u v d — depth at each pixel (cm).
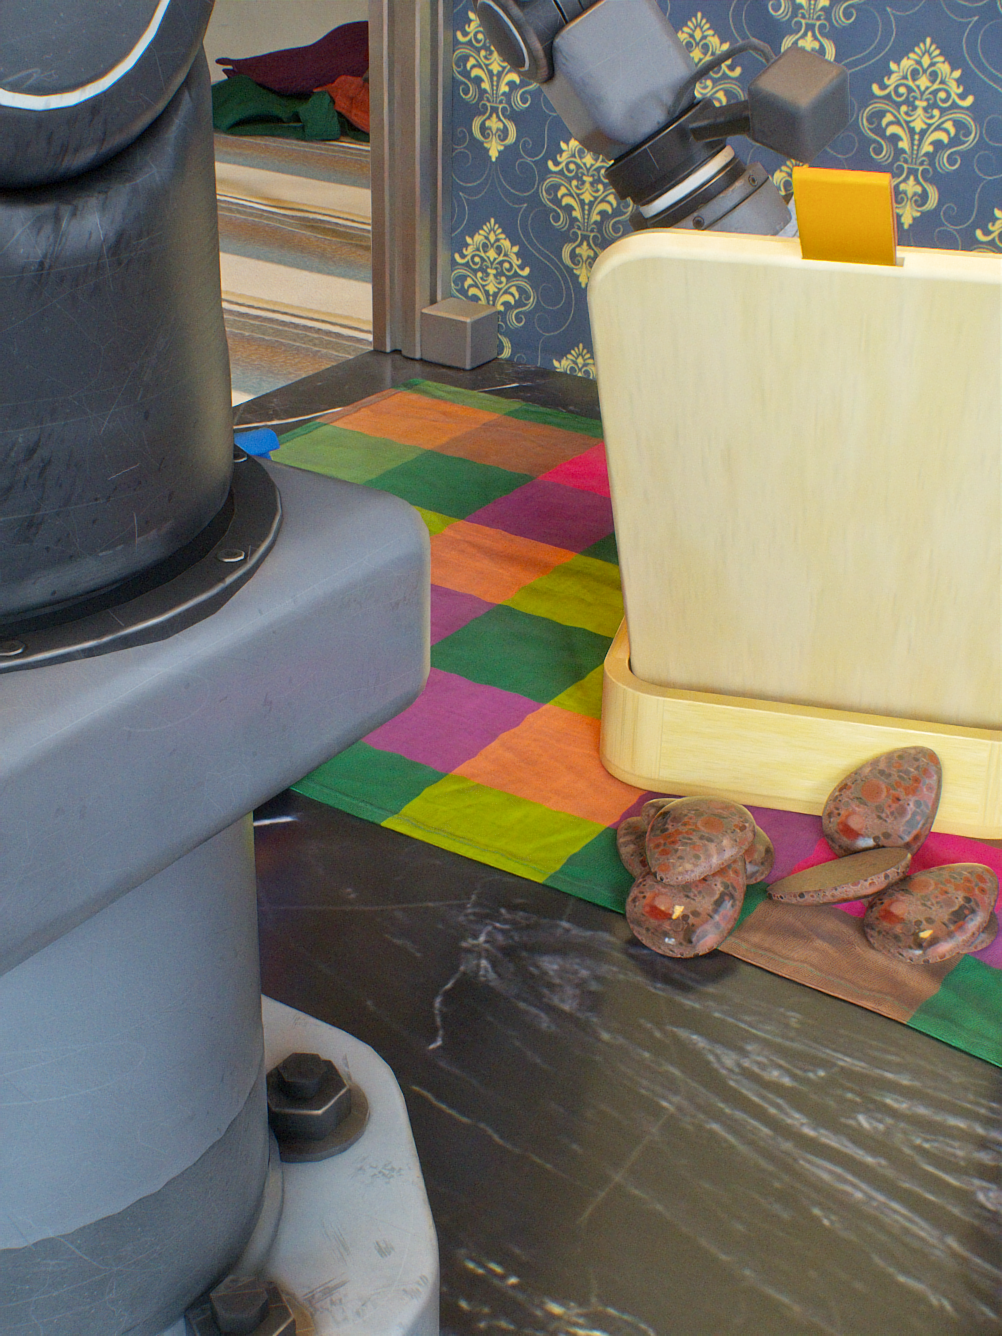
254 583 28.0
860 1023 48.8
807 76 59.1
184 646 26.6
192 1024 30.7
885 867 51.5
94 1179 30.2
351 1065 39.6
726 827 52.4
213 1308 32.2
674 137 66.4
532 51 65.7
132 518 26.3
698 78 63.6
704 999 49.5
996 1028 48.6
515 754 60.6
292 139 225.9
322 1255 34.8
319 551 29.1
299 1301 33.8
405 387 92.4
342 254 180.5
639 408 47.5
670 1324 39.7
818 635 55.1
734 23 83.5
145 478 26.3
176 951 29.8
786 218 68.1
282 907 52.9
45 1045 28.6
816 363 44.5
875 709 58.2
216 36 451.3
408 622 31.0
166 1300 32.3
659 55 66.1
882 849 53.4
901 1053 47.7
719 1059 47.4
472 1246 41.5
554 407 90.5
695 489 50.0
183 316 26.4
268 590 28.1
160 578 27.7
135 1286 31.6
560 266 93.1
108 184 24.6
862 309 42.6
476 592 71.5
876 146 82.0
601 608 70.3
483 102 92.1
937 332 42.7
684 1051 47.6
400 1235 35.3
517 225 93.6
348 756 60.3
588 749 61.0
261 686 28.1
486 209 94.2
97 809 25.7
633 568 54.1
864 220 39.9
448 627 68.8
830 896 51.5
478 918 52.6
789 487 49.1
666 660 58.3
